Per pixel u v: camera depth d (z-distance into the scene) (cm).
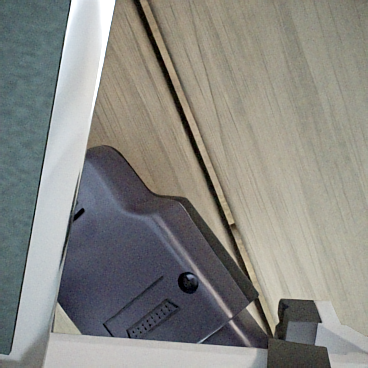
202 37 21.4
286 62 21.7
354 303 25.4
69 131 6.3
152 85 21.9
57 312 25.4
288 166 23.2
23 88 6.1
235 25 21.2
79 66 6.1
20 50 6.0
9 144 6.3
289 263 24.7
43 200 6.6
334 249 24.5
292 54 21.6
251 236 24.3
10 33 5.9
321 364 15.4
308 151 22.9
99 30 5.9
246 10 21.0
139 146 22.8
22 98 6.1
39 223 6.7
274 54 21.6
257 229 24.1
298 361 15.5
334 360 16.2
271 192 23.6
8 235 6.7
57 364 15.1
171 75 66.2
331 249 24.5
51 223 6.7
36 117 6.2
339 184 23.5
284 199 23.7
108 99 22.1
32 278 7.0
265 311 117.8
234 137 22.7
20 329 7.2
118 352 15.7
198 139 68.9
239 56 21.6
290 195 23.6
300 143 22.8
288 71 21.8
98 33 5.9
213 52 21.6
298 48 21.5
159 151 22.9
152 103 22.2
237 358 15.9
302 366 15.2
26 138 6.3
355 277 25.0
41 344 7.3
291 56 21.6
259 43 21.5
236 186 23.5
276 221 24.0
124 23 21.1
